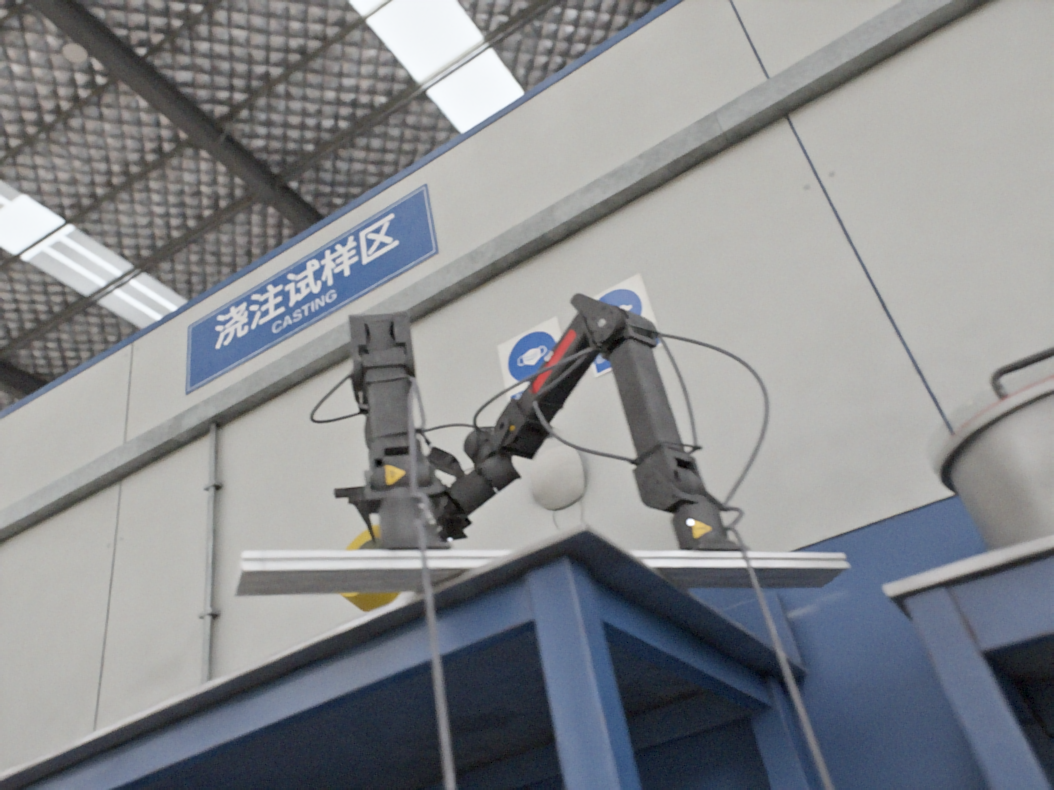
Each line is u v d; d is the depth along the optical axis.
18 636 2.588
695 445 1.196
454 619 0.981
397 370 1.212
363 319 1.280
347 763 1.438
